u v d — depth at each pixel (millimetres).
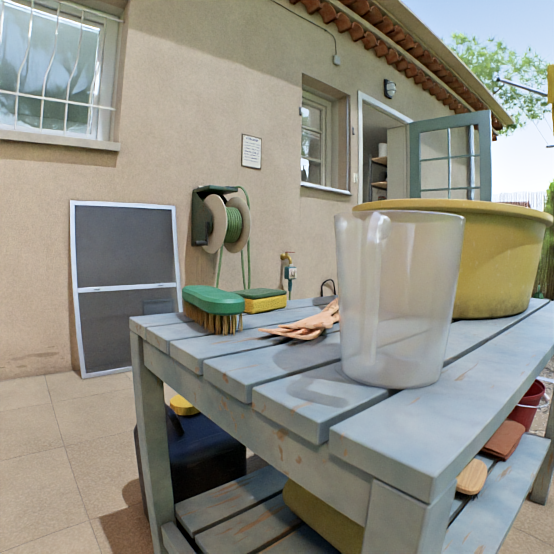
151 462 531
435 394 259
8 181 1461
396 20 2909
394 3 2691
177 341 405
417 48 3303
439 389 268
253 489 640
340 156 3142
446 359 348
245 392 286
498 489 599
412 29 3056
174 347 393
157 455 537
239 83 2244
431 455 176
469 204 480
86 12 1750
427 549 170
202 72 2059
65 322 1708
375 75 3214
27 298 1574
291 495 538
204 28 2022
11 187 1474
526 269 558
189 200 2113
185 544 506
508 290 544
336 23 2784
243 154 2322
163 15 1838
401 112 3555
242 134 2300
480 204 479
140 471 735
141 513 779
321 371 316
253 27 2258
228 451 710
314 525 488
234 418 316
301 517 518
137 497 838
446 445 185
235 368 320
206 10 2011
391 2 2681
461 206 482
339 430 209
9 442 1010
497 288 534
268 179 2486
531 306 690
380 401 267
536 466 657
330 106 3158
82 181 1696
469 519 528
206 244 1975
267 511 577
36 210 1564
